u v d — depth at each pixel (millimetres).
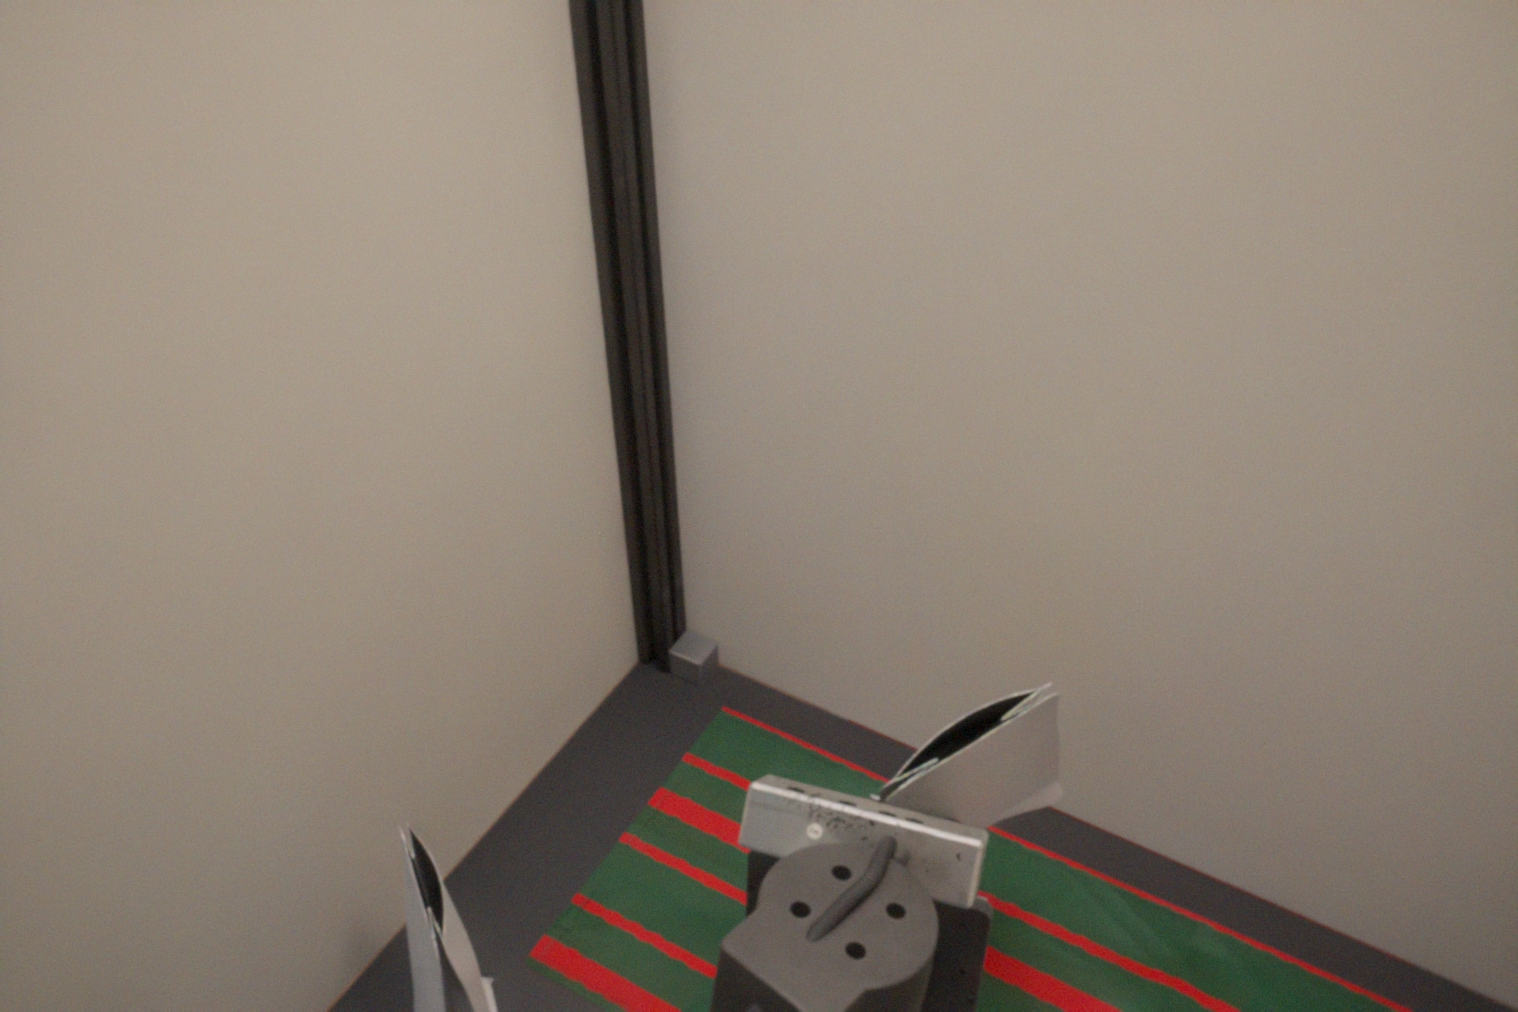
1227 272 616
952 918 512
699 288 799
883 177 685
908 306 724
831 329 763
